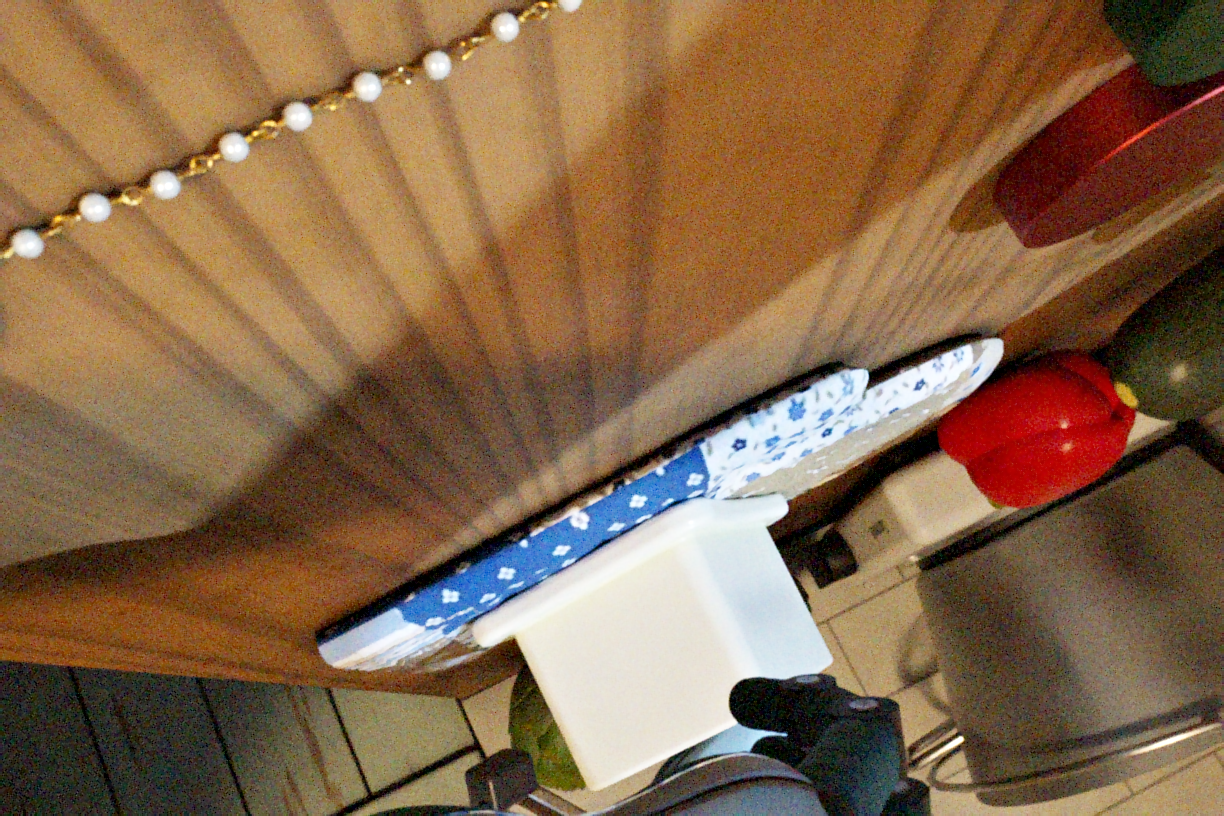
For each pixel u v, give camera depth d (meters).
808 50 0.150
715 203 0.184
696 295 0.224
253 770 0.869
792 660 0.393
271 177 0.120
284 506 0.225
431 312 0.171
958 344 0.399
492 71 0.121
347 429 0.201
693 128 0.155
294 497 0.223
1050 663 0.638
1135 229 0.379
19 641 0.225
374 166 0.127
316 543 0.261
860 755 0.177
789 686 0.219
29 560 0.188
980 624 0.677
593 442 0.297
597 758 0.376
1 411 0.138
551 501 0.342
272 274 0.138
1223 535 0.636
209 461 0.185
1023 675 0.651
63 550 0.191
